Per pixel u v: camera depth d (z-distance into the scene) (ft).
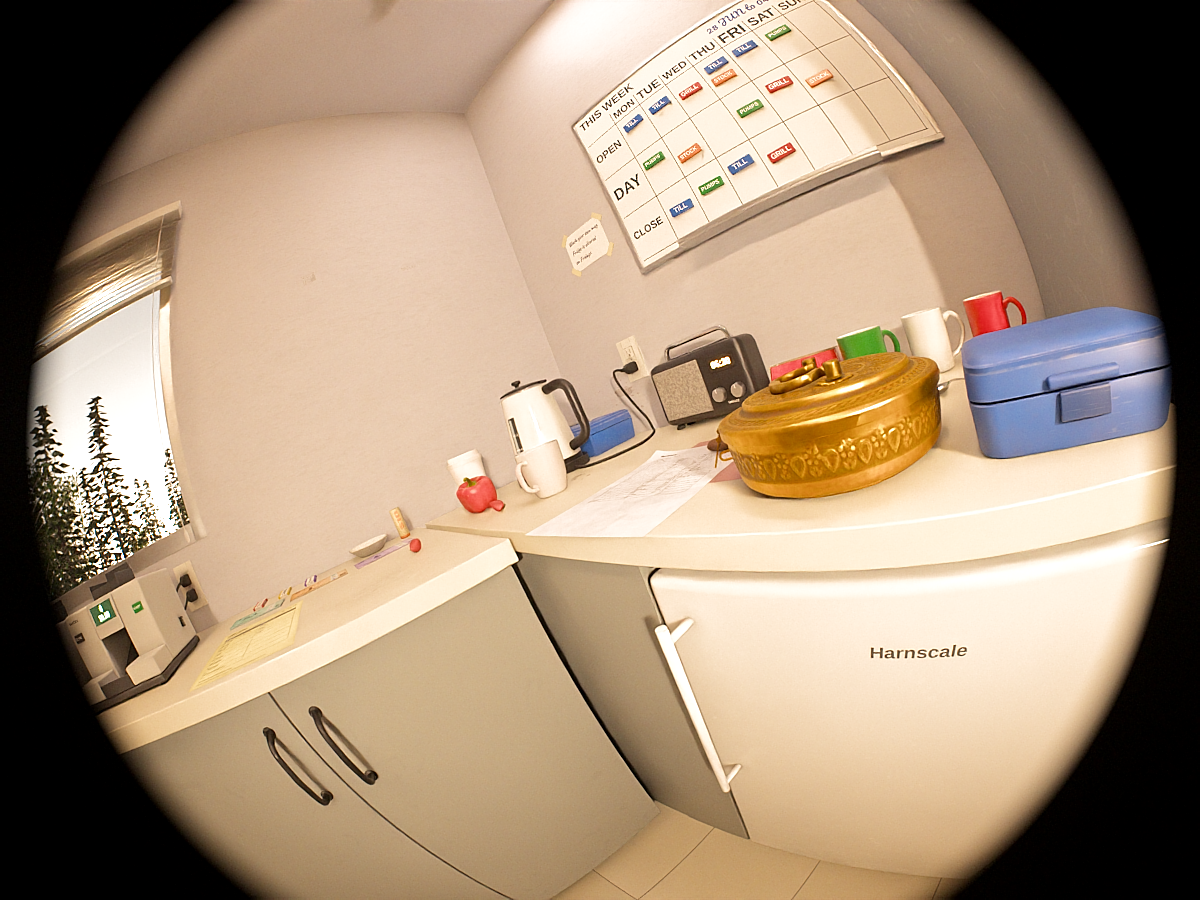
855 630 0.769
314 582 2.187
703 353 2.550
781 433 0.858
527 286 4.229
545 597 2.034
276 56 1.212
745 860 1.442
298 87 1.844
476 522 2.375
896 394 0.704
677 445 2.421
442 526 2.729
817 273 2.158
